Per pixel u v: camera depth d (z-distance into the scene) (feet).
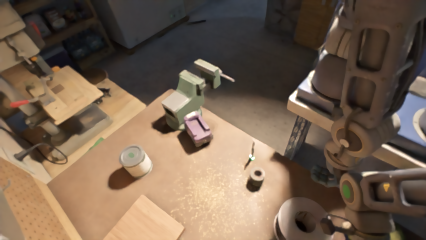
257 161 2.562
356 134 1.060
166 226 2.137
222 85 7.831
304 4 7.666
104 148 2.891
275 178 2.409
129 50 9.597
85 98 3.015
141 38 9.720
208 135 2.609
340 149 1.146
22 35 2.562
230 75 8.146
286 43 9.136
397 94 0.951
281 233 1.887
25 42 2.608
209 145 2.767
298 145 4.540
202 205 2.295
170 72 8.606
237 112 6.945
